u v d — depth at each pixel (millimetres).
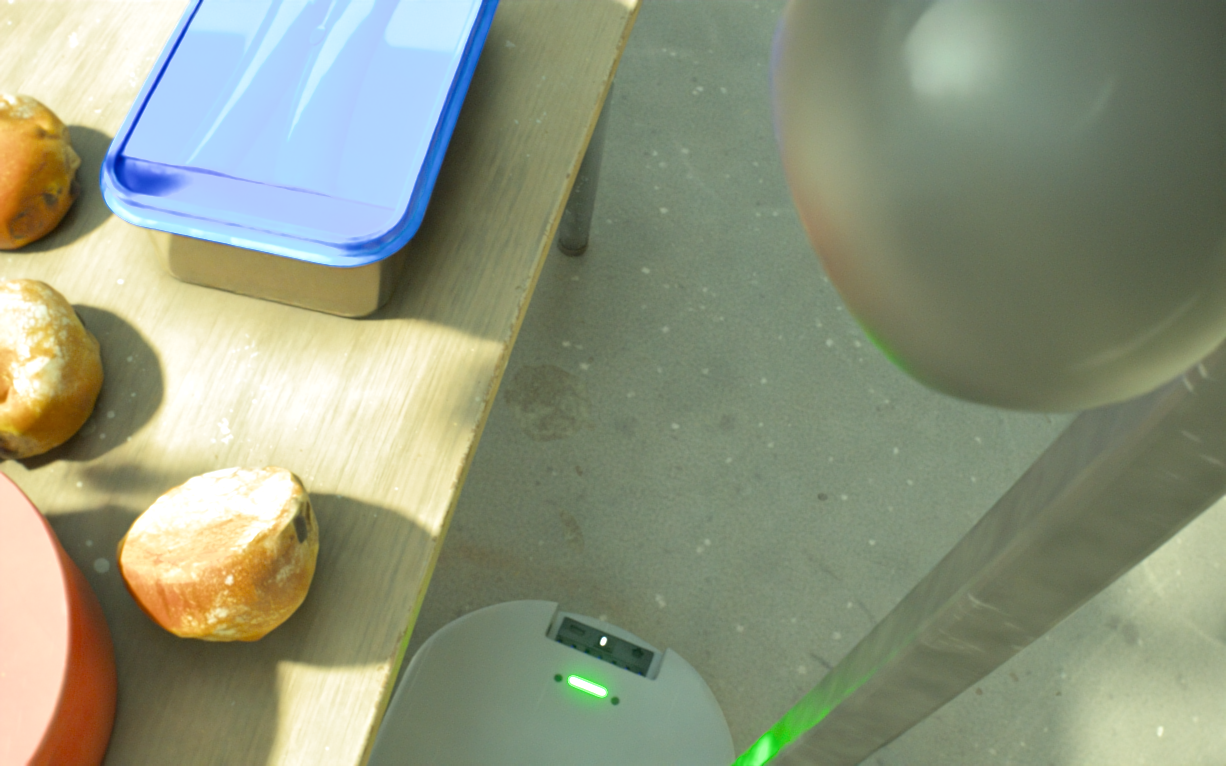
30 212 651
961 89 81
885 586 1432
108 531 598
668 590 1400
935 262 86
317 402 648
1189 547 1503
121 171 602
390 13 670
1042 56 78
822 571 1433
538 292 1575
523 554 1402
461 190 726
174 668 568
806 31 92
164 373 645
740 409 1526
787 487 1481
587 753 1141
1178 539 1507
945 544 1467
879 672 494
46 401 583
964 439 1543
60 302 612
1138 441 298
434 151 630
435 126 631
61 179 661
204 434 631
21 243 664
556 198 731
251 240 595
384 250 601
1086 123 78
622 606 1385
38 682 471
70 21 763
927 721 1355
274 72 638
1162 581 1474
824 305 1617
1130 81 77
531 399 1499
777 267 1637
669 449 1488
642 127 1729
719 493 1467
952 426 1550
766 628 1391
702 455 1489
